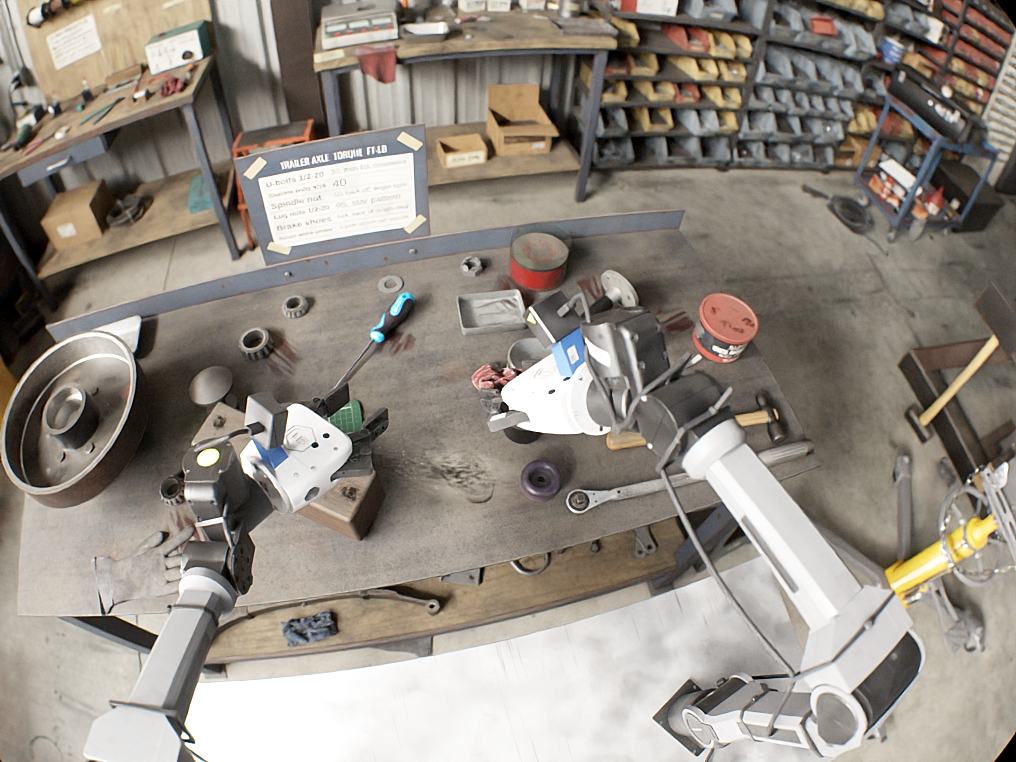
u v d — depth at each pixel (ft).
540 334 1.745
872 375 6.951
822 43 7.390
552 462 2.903
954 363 5.883
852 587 1.023
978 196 8.798
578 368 1.753
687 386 1.372
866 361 7.103
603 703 2.108
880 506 5.723
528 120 8.604
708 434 1.287
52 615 2.133
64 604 2.189
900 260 8.697
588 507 2.698
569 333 1.739
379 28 5.873
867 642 0.936
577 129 9.770
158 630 4.619
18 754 3.241
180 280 7.547
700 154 9.090
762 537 1.163
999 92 8.711
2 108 5.465
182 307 3.444
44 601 2.169
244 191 2.924
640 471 2.884
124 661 4.337
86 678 4.111
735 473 1.247
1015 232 10.555
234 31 6.493
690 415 1.325
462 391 3.142
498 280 3.660
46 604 2.162
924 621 4.767
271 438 1.687
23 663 3.985
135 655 4.404
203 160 6.274
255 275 3.440
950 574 5.088
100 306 7.231
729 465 1.263
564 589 4.467
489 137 8.543
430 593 4.409
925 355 6.458
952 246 9.342
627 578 4.528
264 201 3.025
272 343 3.276
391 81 6.122
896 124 9.578
